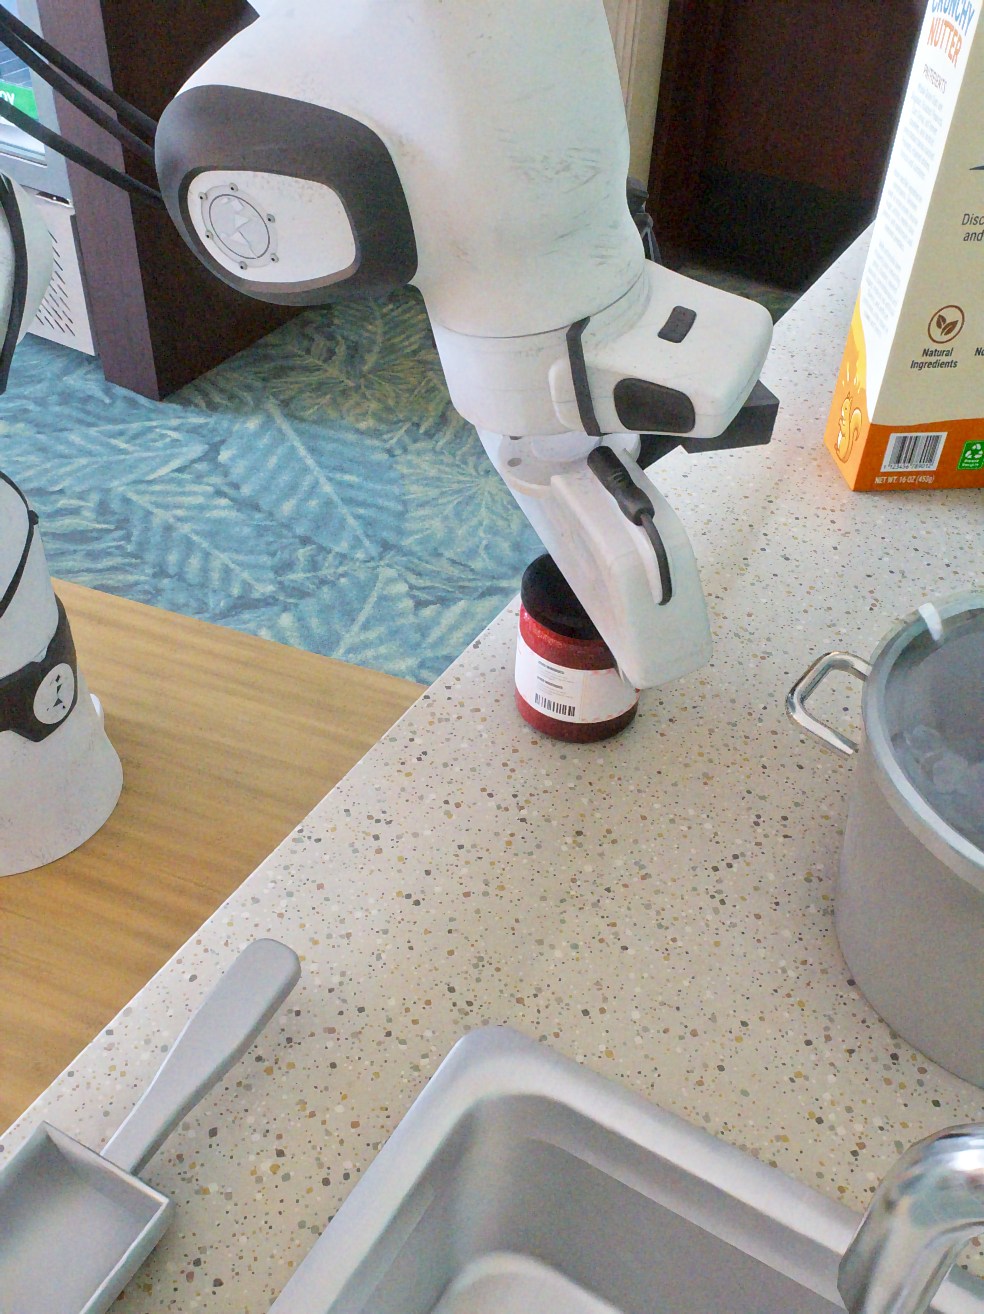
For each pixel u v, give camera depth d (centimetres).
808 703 67.6
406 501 241.1
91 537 229.4
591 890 57.7
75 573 221.4
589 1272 56.8
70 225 249.5
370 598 218.7
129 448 251.9
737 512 80.8
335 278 46.9
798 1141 48.9
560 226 44.8
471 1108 49.5
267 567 224.4
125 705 90.7
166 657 94.7
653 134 288.9
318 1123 48.8
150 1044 51.1
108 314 258.7
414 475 247.9
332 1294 43.9
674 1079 50.7
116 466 247.0
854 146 287.4
